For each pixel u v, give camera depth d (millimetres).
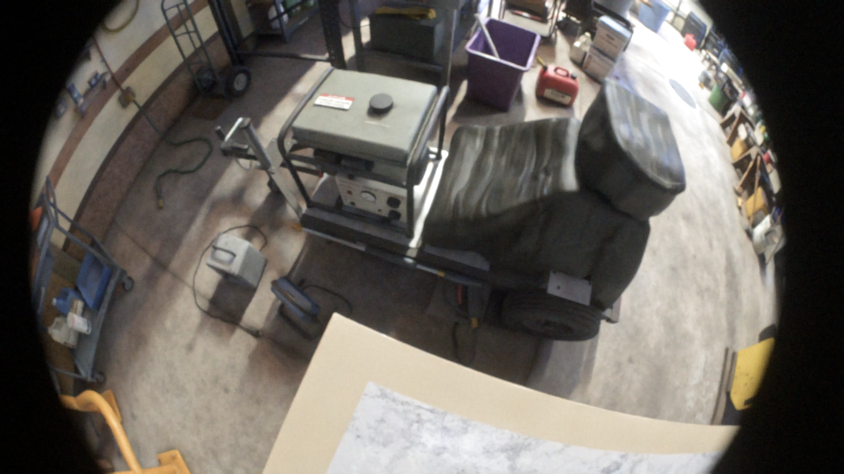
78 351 1066
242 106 1993
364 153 962
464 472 455
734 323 1323
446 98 1100
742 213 1705
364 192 1109
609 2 2220
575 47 2107
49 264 702
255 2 1892
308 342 1394
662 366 1289
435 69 1791
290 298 1152
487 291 1232
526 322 1268
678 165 586
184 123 1975
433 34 1606
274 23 2183
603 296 1015
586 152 770
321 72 2100
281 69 2145
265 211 1651
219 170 1770
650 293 1460
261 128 1891
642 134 619
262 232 1603
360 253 1559
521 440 474
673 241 1585
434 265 1273
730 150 2029
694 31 2920
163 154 1861
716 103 2243
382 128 936
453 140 1268
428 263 1275
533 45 1793
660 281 1485
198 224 1626
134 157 1698
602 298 1031
